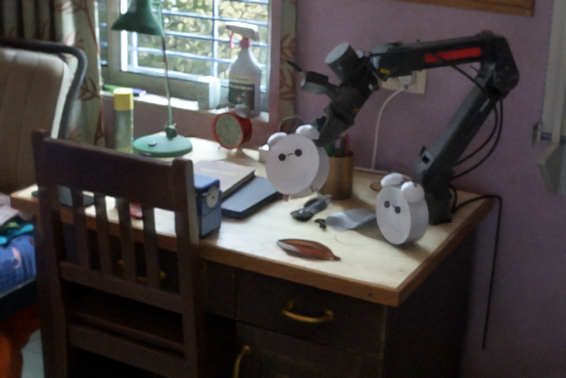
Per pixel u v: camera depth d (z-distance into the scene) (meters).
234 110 2.507
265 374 2.058
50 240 2.096
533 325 2.450
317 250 1.948
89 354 2.515
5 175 2.603
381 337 1.886
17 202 2.204
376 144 2.486
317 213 2.167
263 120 2.664
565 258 2.359
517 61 2.277
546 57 2.241
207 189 1.984
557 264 2.373
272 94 2.620
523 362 2.492
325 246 1.967
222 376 2.650
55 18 2.729
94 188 1.974
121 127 2.463
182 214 1.888
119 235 2.083
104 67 3.005
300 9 2.508
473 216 2.179
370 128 2.512
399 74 1.985
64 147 1.970
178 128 2.798
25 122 2.555
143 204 1.927
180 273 1.950
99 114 2.862
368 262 1.923
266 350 2.029
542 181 2.332
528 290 2.430
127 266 2.024
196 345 2.008
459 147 2.072
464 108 2.068
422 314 2.084
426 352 2.171
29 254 2.515
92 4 2.748
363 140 2.531
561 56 2.161
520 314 2.459
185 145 2.548
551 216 2.346
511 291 2.453
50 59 2.564
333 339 1.941
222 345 2.103
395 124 2.475
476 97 2.047
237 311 2.035
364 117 2.511
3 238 2.486
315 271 1.875
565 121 2.211
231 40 2.667
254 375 2.063
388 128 2.487
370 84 1.985
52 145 1.984
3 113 2.591
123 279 2.050
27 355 2.876
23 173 2.567
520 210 2.380
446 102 2.393
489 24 2.284
